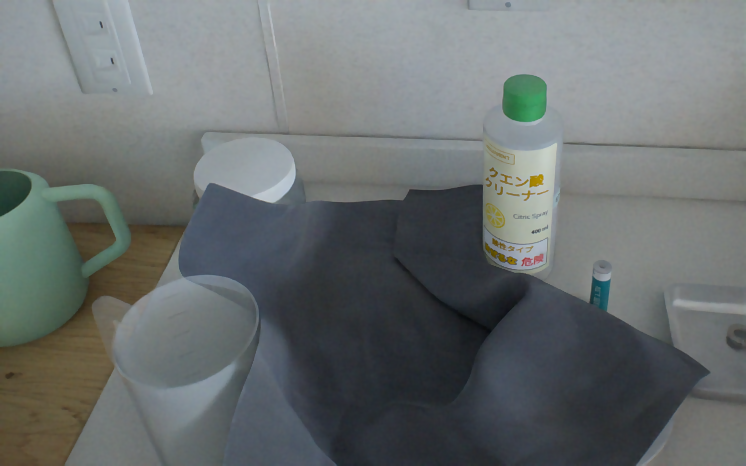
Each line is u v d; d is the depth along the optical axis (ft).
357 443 1.933
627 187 2.590
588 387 1.912
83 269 2.676
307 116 2.660
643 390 1.862
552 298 2.042
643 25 2.342
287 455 1.695
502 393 1.853
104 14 2.499
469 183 2.655
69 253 2.603
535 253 2.229
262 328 1.800
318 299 2.257
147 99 2.694
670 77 2.428
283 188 2.203
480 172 2.624
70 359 2.521
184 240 2.114
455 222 2.418
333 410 2.013
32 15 2.558
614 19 2.341
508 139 2.258
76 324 2.630
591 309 2.047
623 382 1.894
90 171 2.902
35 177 2.549
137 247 2.899
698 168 2.518
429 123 2.621
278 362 1.939
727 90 2.432
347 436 1.952
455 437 1.848
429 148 2.593
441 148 2.589
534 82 2.043
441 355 2.129
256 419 1.682
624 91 2.472
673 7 2.300
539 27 2.381
